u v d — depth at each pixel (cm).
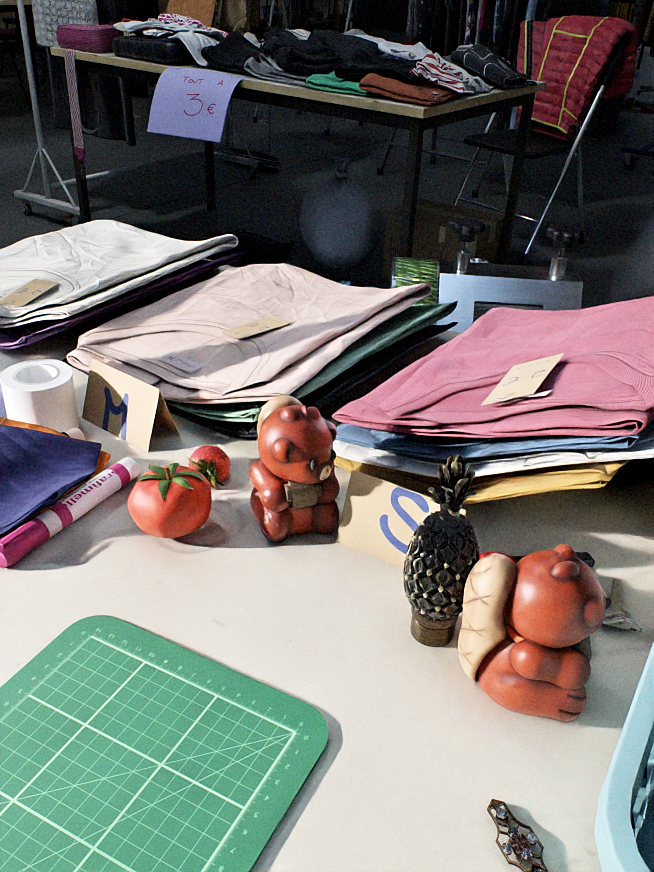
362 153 498.4
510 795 40.0
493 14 370.9
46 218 358.1
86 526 56.8
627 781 30.8
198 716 43.0
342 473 63.9
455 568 44.2
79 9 330.0
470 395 62.0
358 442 62.9
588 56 315.3
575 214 400.3
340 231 307.7
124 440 66.6
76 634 47.6
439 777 40.7
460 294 184.5
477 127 588.8
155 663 46.0
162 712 43.1
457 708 44.5
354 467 63.2
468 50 258.1
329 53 257.0
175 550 55.0
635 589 53.6
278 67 247.4
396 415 60.4
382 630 49.4
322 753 41.5
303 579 53.0
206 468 60.2
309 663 46.8
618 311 69.8
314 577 53.2
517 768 41.4
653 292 310.6
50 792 38.8
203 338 78.3
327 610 50.6
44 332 76.8
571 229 180.6
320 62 243.0
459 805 39.5
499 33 371.1
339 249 311.0
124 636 47.6
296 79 244.2
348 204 302.1
